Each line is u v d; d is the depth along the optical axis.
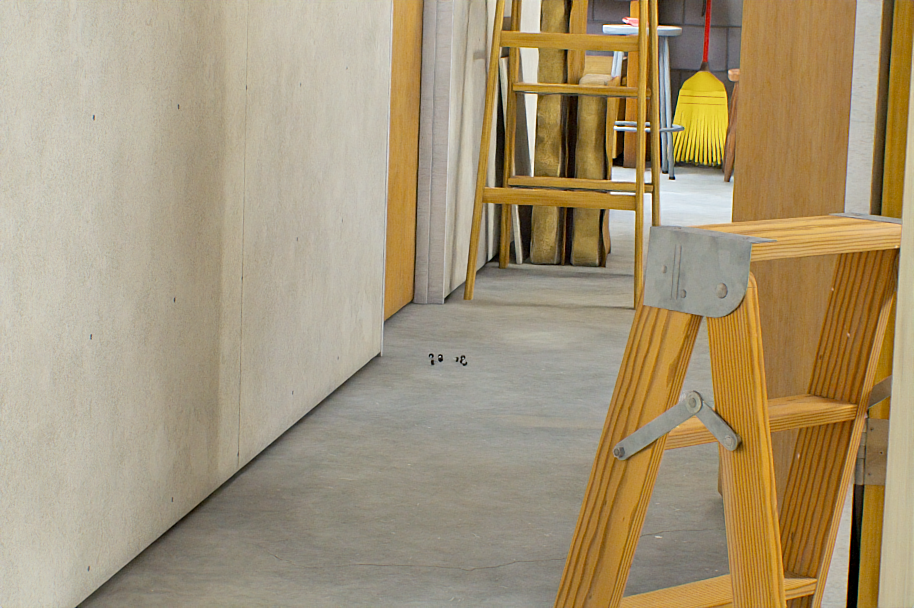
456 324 5.742
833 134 3.134
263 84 4.016
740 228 2.507
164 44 3.409
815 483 2.765
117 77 3.194
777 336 3.484
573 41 6.157
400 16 5.655
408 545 3.585
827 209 3.159
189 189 3.588
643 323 2.491
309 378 4.517
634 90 6.511
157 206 3.421
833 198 3.123
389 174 5.630
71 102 3.007
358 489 3.946
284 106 4.180
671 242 2.457
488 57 6.617
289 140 4.234
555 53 6.814
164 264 3.475
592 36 6.148
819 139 3.223
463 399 4.777
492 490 3.974
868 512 3.118
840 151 3.088
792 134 3.412
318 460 4.160
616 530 2.525
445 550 3.563
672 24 10.632
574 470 4.151
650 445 2.487
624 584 2.539
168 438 3.551
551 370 5.149
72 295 3.056
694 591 2.708
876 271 2.655
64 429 3.055
